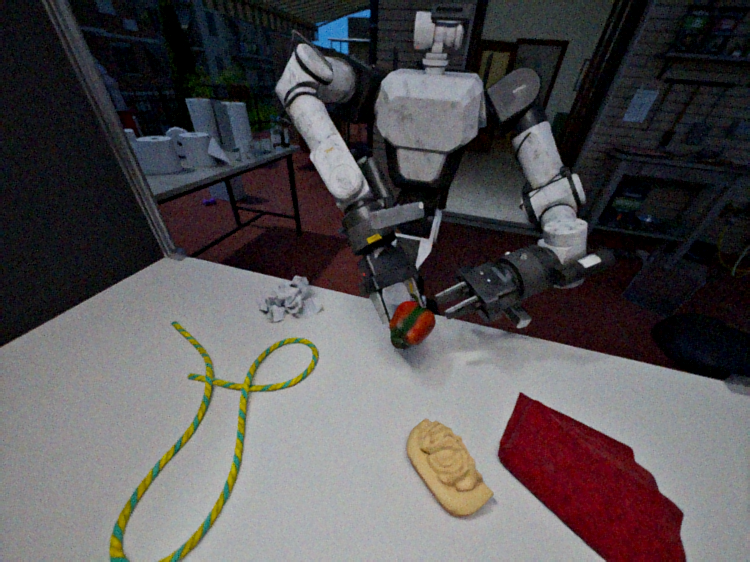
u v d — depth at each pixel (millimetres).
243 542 313
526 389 502
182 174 1352
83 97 541
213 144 1448
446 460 358
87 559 293
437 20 585
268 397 459
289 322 603
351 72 660
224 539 314
